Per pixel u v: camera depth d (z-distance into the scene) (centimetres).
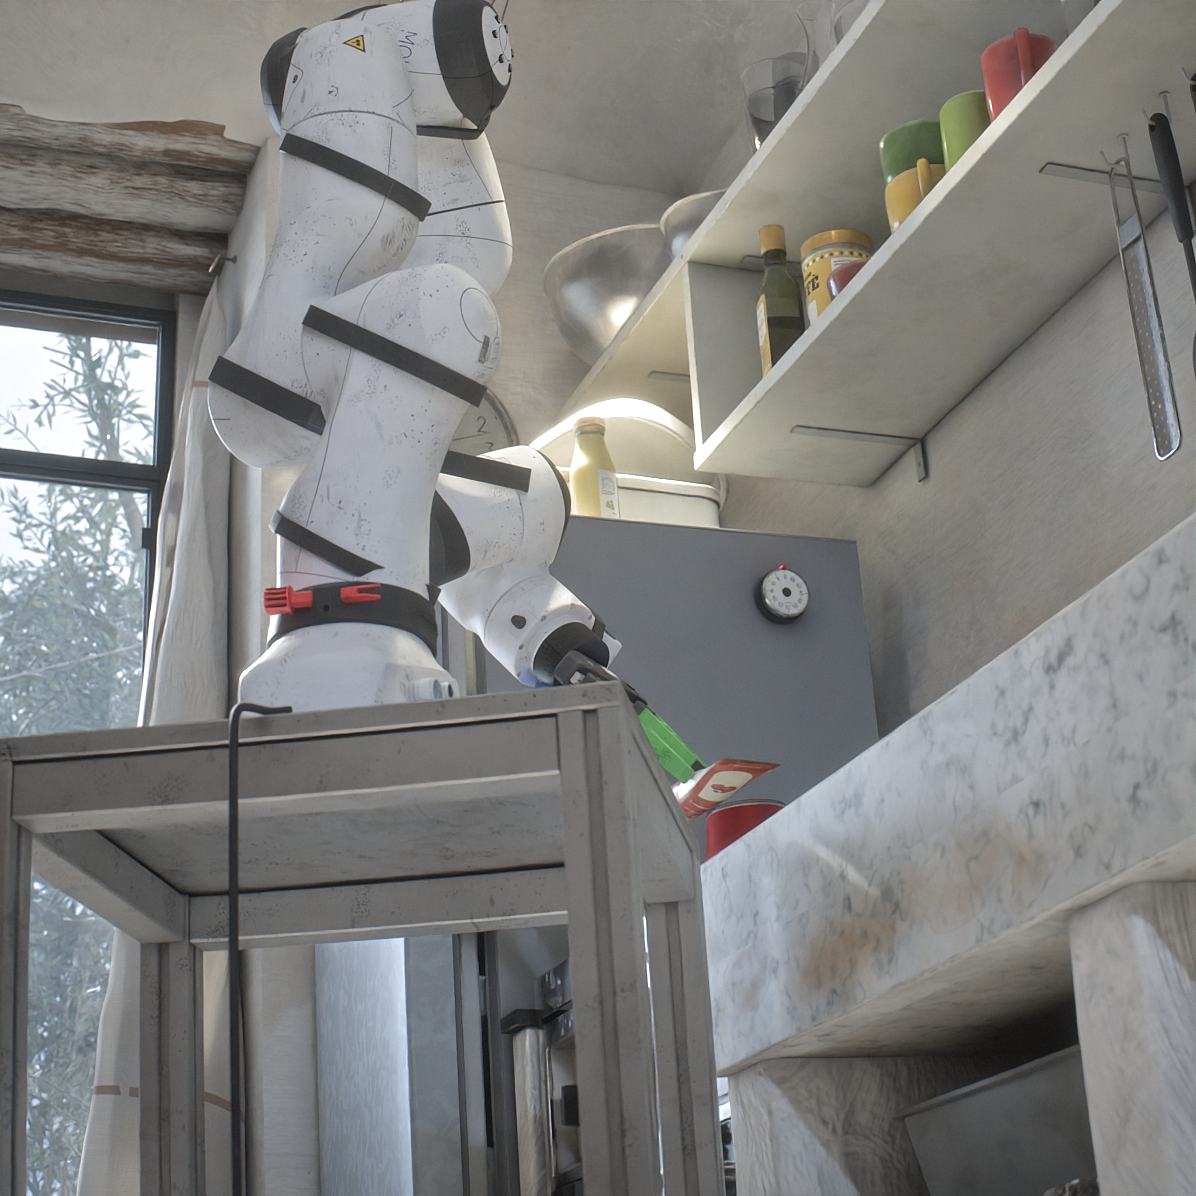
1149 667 123.4
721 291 291.6
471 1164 220.9
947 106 232.6
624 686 195.6
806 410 267.3
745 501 324.8
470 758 135.7
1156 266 233.5
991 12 249.4
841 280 250.0
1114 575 128.1
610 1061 126.1
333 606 154.4
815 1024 154.7
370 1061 236.0
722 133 350.4
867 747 256.9
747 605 260.3
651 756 147.4
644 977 130.0
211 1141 267.2
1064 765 130.0
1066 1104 141.3
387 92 179.2
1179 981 121.8
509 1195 216.1
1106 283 242.1
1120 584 127.3
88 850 150.4
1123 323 237.9
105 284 366.0
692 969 161.6
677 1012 160.8
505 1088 221.6
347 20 182.7
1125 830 123.1
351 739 137.2
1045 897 129.7
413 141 180.2
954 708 143.1
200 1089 164.3
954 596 264.1
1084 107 215.0
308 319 167.5
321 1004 267.7
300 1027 274.6
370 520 160.1
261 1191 263.6
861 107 264.0
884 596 281.0
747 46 340.8
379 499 161.1
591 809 133.7
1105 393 239.4
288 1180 264.0
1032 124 217.0
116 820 138.5
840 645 262.3
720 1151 157.1
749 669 256.3
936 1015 153.9
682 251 293.2
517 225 347.1
